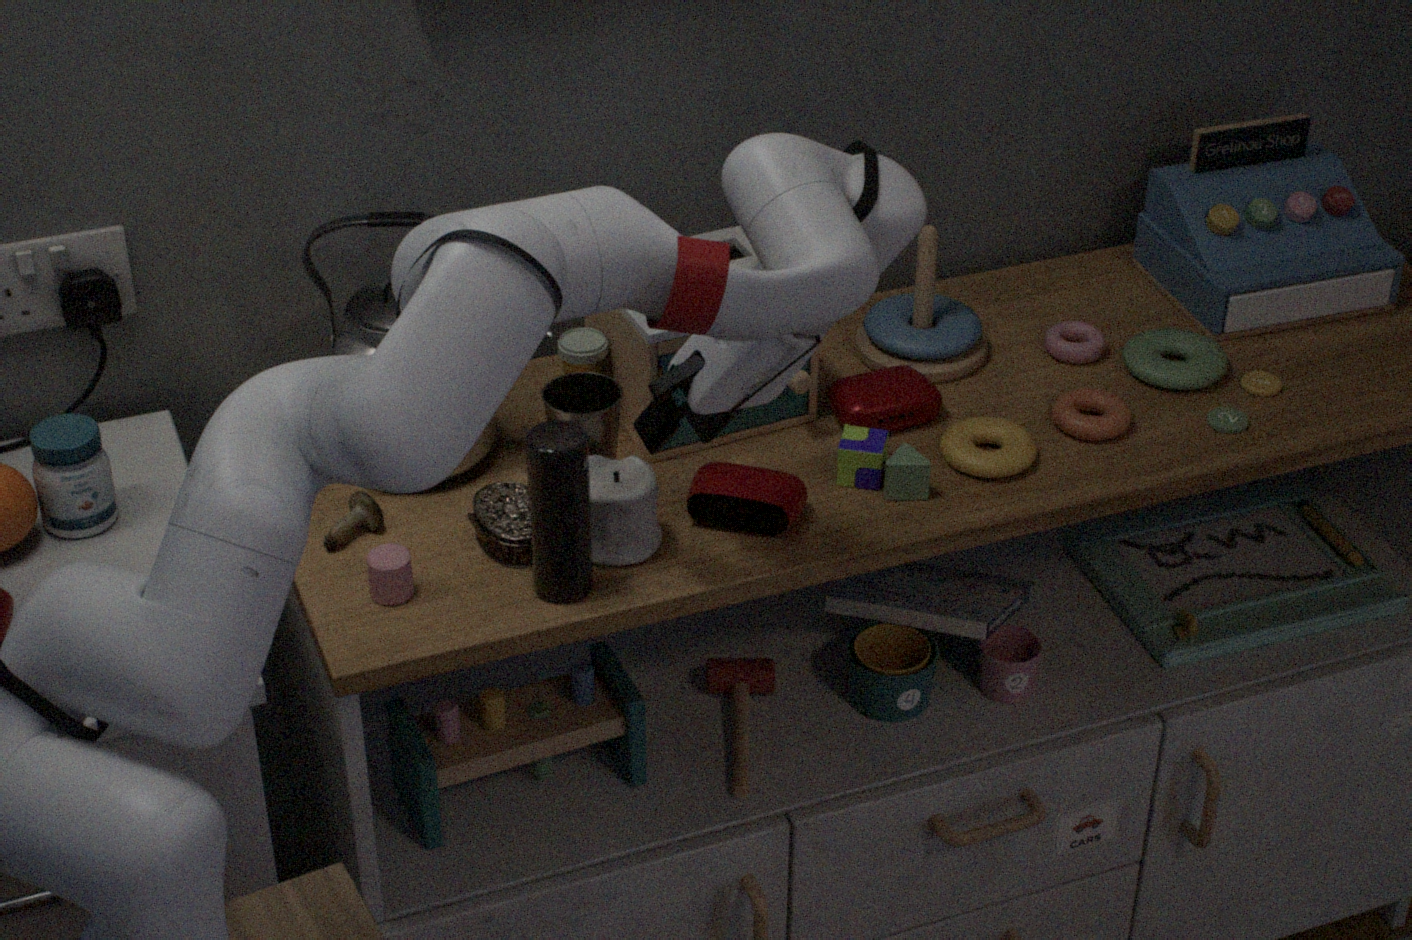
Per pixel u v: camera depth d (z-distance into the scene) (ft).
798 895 6.750
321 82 6.180
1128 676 7.141
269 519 4.342
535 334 4.386
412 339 4.260
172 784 4.305
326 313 6.589
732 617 7.383
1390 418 6.623
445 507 6.189
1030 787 6.890
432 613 5.783
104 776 4.297
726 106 6.725
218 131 6.143
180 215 6.238
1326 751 7.378
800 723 6.932
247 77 6.089
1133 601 7.353
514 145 6.521
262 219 6.341
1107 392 6.601
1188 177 7.151
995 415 6.617
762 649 7.242
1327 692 7.203
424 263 4.420
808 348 5.502
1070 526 7.841
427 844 6.424
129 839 4.210
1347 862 7.784
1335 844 7.695
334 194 6.385
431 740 6.436
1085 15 7.048
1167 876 7.422
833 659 7.201
